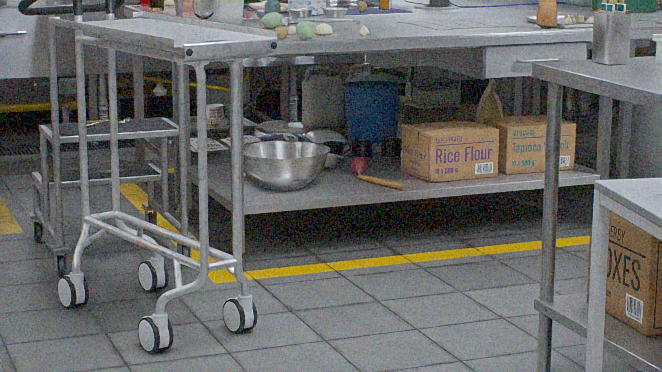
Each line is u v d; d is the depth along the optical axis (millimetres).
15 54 6642
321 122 6208
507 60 4936
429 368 3717
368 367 3724
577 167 5342
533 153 5215
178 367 3719
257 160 4811
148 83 7889
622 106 5187
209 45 3543
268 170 4812
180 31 3878
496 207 5602
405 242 5042
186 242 4014
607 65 3368
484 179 5116
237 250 3797
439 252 4905
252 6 5610
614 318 3399
